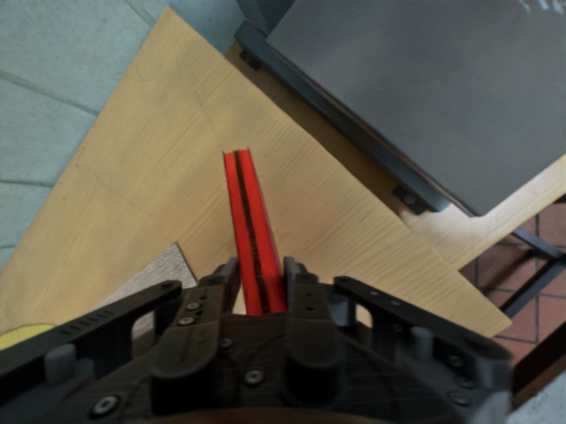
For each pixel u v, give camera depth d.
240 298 0.282
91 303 0.382
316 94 0.357
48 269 0.430
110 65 0.353
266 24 0.355
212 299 0.065
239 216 0.140
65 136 0.385
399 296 0.220
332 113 0.347
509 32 0.210
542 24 0.202
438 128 0.228
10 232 0.447
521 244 0.836
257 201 0.146
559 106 0.197
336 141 0.383
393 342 0.067
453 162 0.223
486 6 0.217
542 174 0.289
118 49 0.345
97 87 0.363
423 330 0.058
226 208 0.293
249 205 0.143
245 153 0.169
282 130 0.269
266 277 0.119
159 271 0.324
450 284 0.206
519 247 0.837
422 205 0.328
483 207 0.213
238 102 0.292
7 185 0.382
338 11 0.267
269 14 0.343
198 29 0.402
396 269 0.221
